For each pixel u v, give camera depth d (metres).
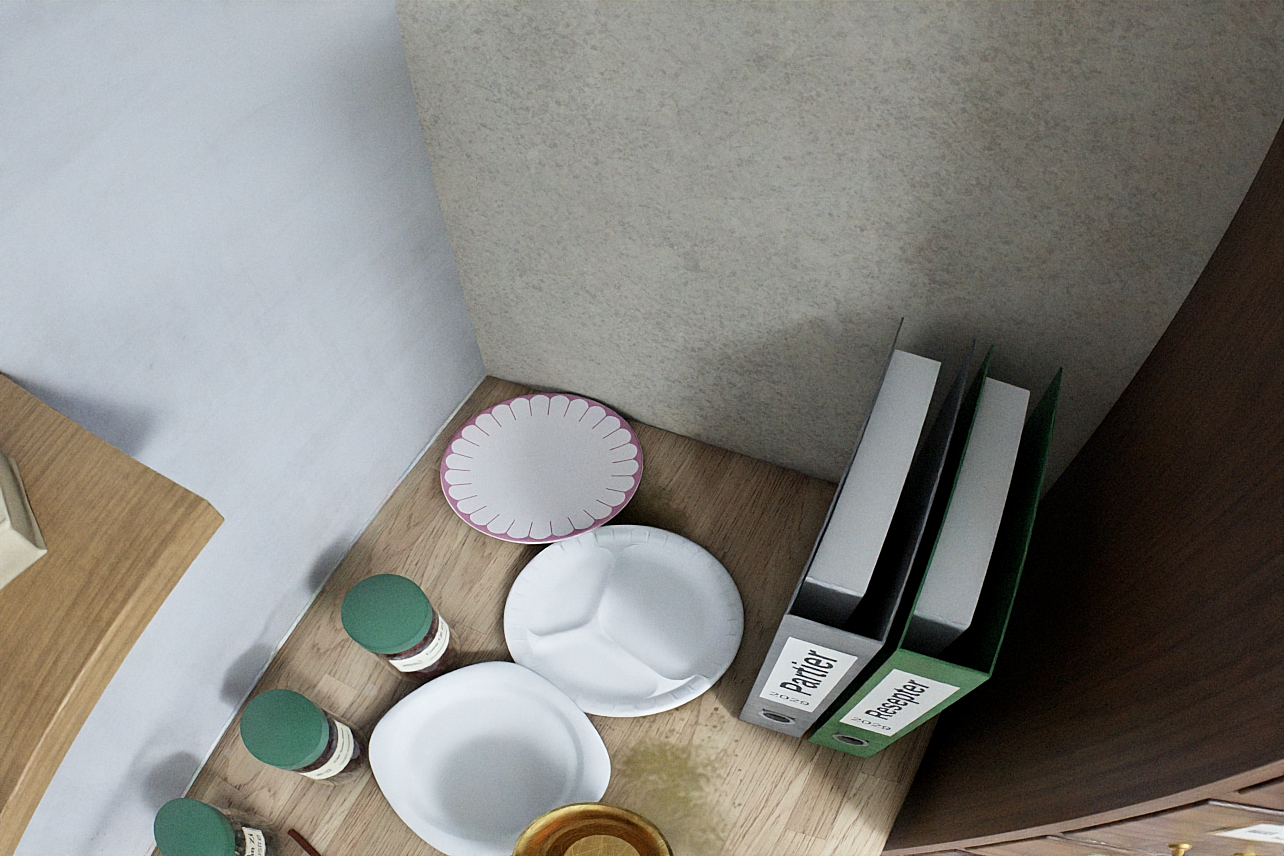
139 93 0.367
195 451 0.552
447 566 0.808
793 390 0.771
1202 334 0.433
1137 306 0.515
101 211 0.384
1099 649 0.422
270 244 0.548
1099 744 0.351
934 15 0.402
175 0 0.349
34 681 0.237
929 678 0.449
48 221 0.348
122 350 0.447
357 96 0.558
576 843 0.607
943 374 0.667
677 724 0.703
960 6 0.389
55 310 0.379
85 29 0.301
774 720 0.660
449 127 0.642
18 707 0.228
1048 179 0.467
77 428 0.320
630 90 0.544
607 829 0.604
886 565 0.609
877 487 0.511
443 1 0.521
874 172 0.526
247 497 0.632
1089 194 0.460
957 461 0.528
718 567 0.788
